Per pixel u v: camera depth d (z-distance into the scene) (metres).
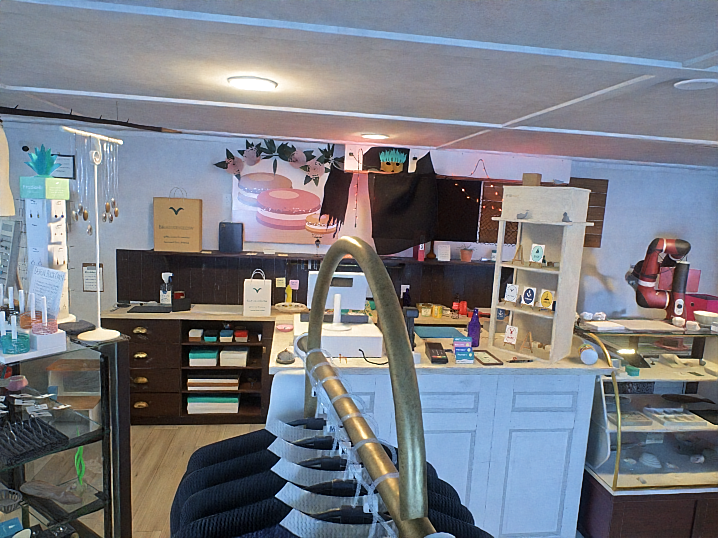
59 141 3.702
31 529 1.973
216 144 3.857
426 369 2.225
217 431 3.771
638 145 3.085
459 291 4.308
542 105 2.052
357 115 2.467
